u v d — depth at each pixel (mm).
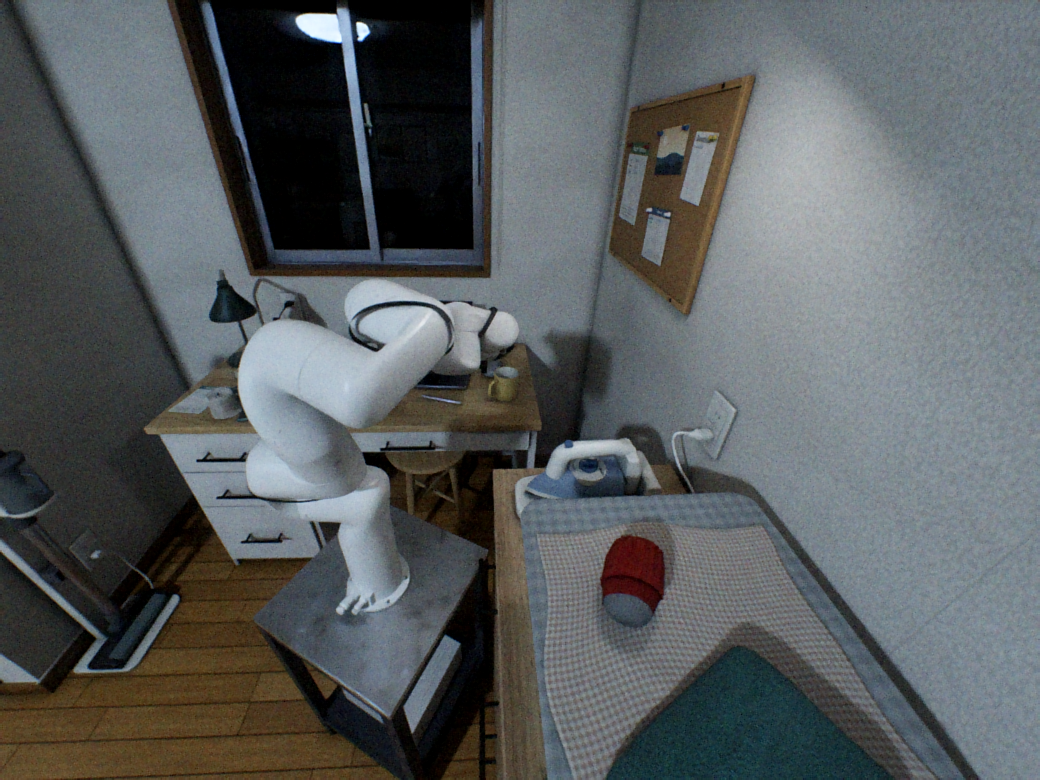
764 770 270
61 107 1097
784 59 553
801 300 533
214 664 1151
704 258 768
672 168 874
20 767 930
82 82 1071
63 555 1001
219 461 1096
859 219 446
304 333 407
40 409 1058
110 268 1270
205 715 1044
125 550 1316
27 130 1020
